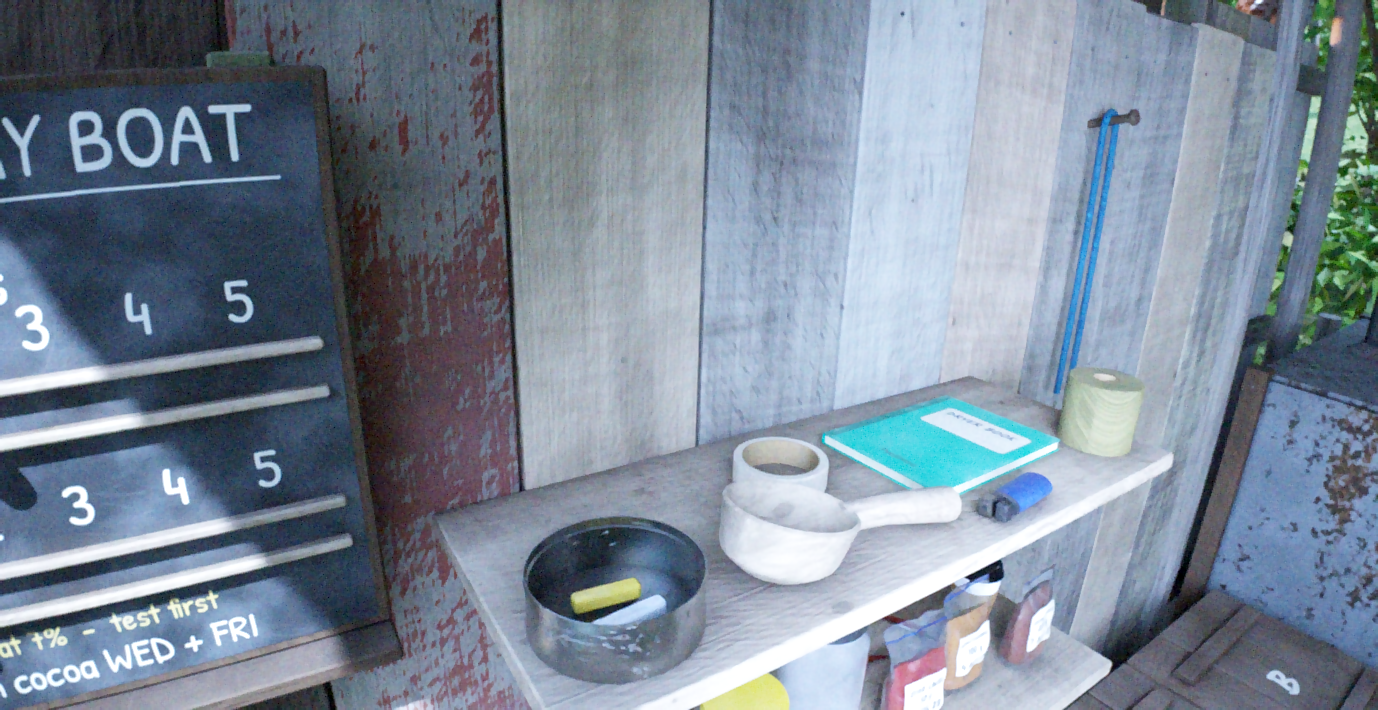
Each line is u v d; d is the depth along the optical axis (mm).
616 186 666
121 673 493
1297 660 1394
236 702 515
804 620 534
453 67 560
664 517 663
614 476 733
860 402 939
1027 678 889
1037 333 1125
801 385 871
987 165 944
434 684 711
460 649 716
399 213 570
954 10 834
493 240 618
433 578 678
